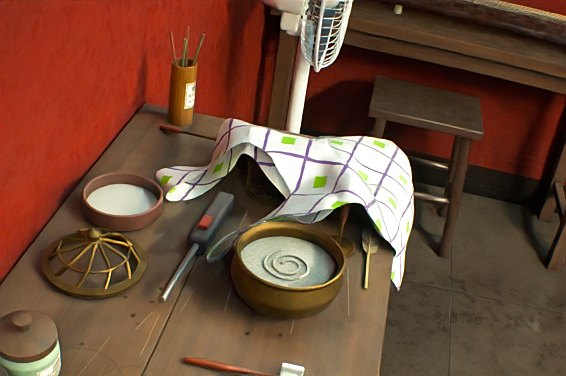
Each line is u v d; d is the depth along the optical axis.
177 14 1.244
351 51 2.502
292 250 0.817
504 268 2.331
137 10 1.037
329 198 0.844
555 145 2.527
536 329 2.094
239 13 1.759
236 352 0.738
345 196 0.843
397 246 0.923
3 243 0.769
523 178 2.620
